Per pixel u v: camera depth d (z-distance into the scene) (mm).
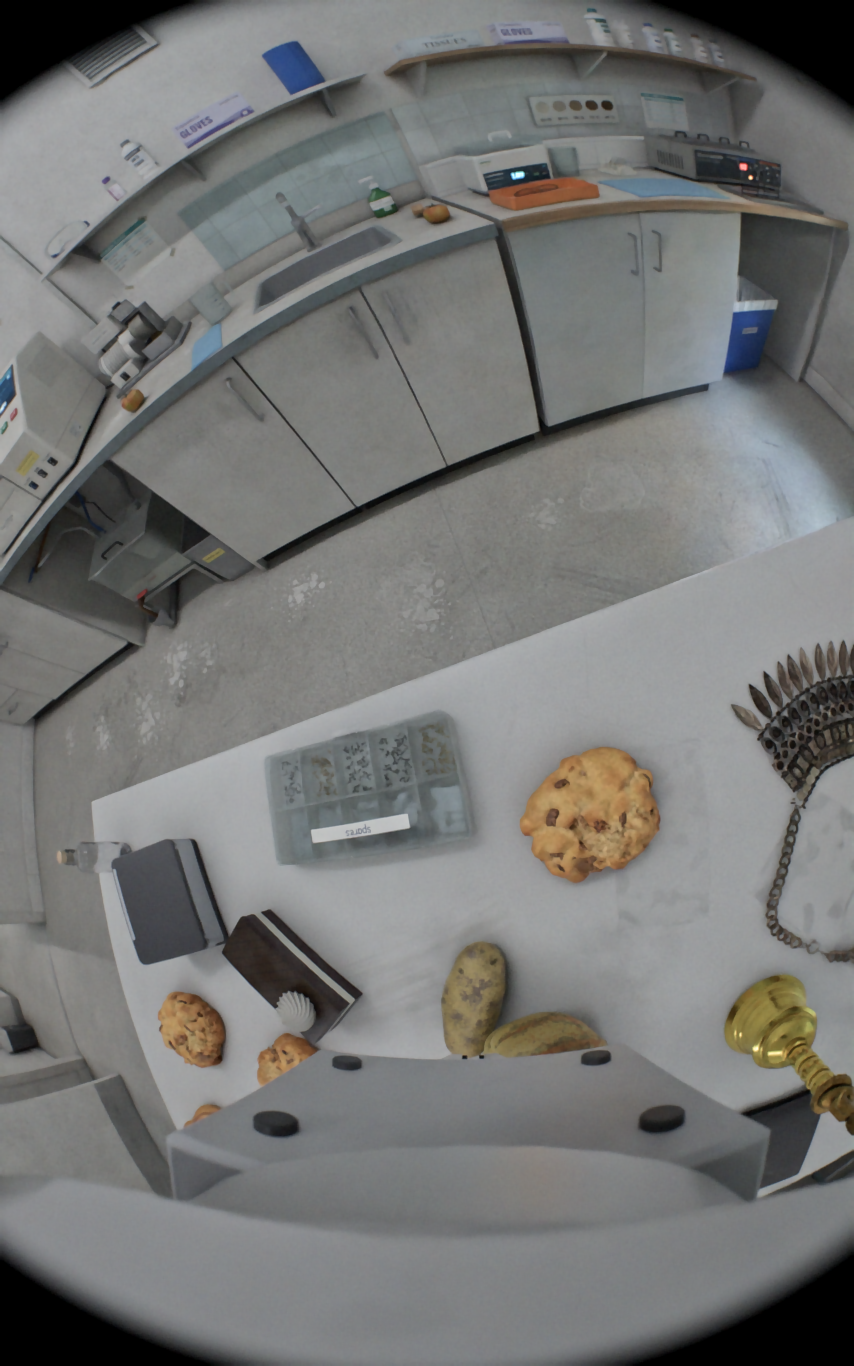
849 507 967
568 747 310
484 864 307
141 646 1922
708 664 287
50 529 1447
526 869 296
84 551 1647
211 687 1666
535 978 269
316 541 1673
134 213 569
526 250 703
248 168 578
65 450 895
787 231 559
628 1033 230
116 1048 1391
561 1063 59
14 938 1957
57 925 1749
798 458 1076
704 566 1136
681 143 378
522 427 1314
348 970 316
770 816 242
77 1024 1530
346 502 1474
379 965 309
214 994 349
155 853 362
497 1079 55
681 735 283
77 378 938
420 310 848
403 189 782
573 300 856
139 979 387
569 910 277
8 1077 876
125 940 409
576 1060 59
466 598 1378
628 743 295
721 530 1139
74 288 707
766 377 1183
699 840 258
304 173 656
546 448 1434
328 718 385
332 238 882
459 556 1429
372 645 1449
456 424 1254
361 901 330
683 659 295
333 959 323
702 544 1153
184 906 341
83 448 986
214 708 1630
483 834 314
